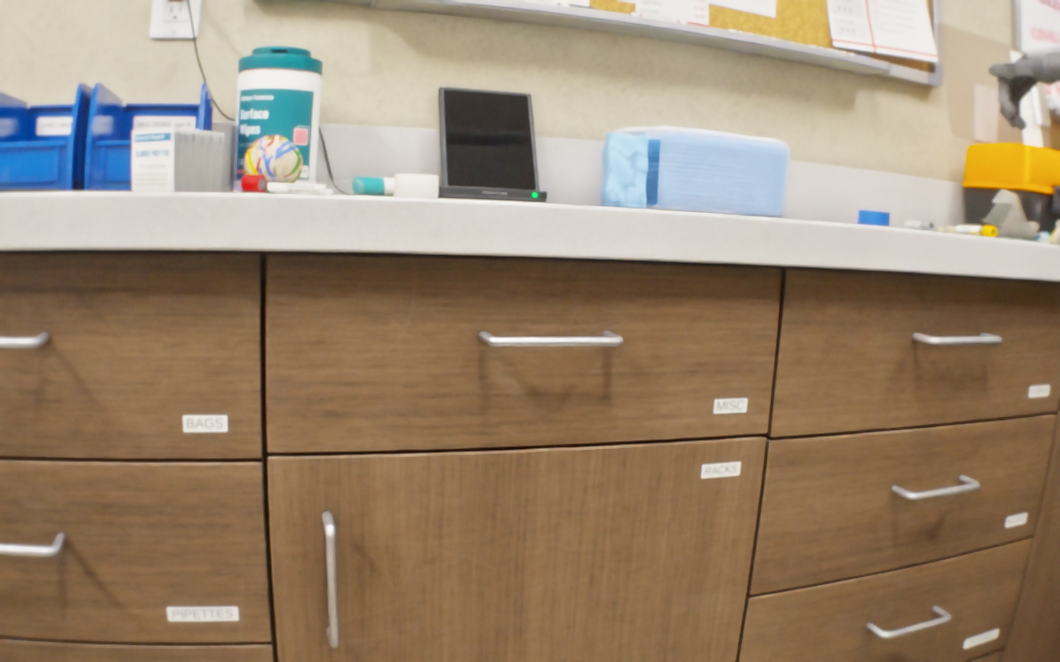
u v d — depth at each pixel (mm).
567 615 733
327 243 600
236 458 625
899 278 790
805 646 828
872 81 1454
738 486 766
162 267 588
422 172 1215
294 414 634
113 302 580
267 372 623
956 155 1541
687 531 757
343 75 1178
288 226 589
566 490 713
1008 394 868
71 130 837
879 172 1460
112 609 608
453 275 656
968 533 882
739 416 755
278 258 613
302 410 635
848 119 1448
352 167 1183
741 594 788
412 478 670
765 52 1338
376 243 610
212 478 621
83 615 601
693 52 1337
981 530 889
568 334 692
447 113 1203
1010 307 849
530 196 1200
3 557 574
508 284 670
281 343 623
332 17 1160
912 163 1507
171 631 626
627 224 668
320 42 1161
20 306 557
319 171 1170
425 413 666
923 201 1502
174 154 612
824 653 839
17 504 574
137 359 591
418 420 665
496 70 1245
